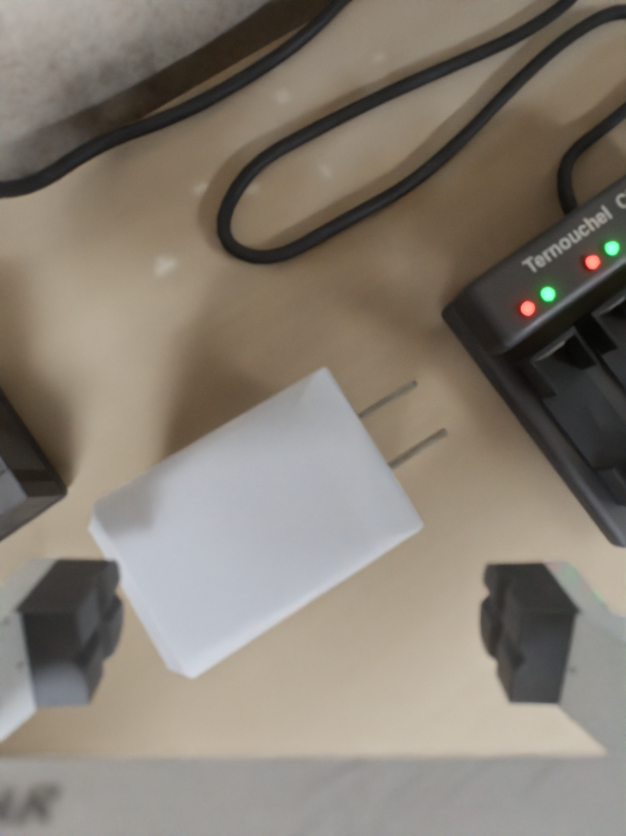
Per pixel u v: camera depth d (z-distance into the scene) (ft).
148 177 0.608
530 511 0.590
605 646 0.251
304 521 0.384
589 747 0.562
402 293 0.613
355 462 0.395
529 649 0.270
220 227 0.591
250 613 0.373
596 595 0.278
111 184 0.604
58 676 0.265
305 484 0.388
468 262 0.624
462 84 0.653
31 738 0.524
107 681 0.536
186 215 0.606
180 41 0.648
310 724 0.545
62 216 0.595
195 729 0.536
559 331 0.579
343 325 0.603
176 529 0.377
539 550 0.585
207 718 0.538
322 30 0.649
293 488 0.387
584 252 0.529
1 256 0.584
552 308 0.520
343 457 0.393
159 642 0.373
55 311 0.581
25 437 0.531
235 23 0.676
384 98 0.629
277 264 0.606
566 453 0.561
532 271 0.522
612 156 0.656
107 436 0.568
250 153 0.621
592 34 0.676
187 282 0.596
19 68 0.553
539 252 0.525
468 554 0.579
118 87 0.650
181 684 0.540
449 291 0.617
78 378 0.573
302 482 0.388
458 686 0.560
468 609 0.572
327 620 0.559
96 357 0.578
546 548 0.586
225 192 0.613
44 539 0.549
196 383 0.582
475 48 0.644
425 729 0.552
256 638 0.552
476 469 0.592
